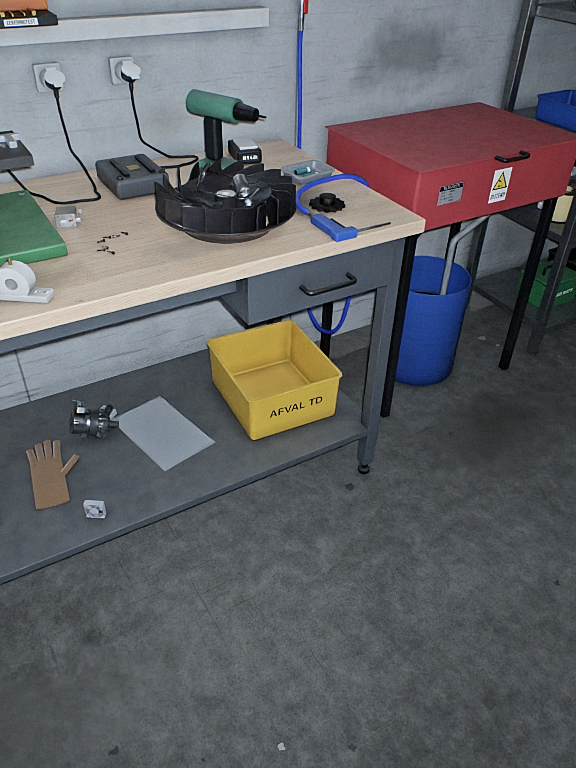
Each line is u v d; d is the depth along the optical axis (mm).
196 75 1793
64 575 1774
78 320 1233
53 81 1532
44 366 2045
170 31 1659
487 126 2101
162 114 1803
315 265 1479
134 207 1580
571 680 1573
